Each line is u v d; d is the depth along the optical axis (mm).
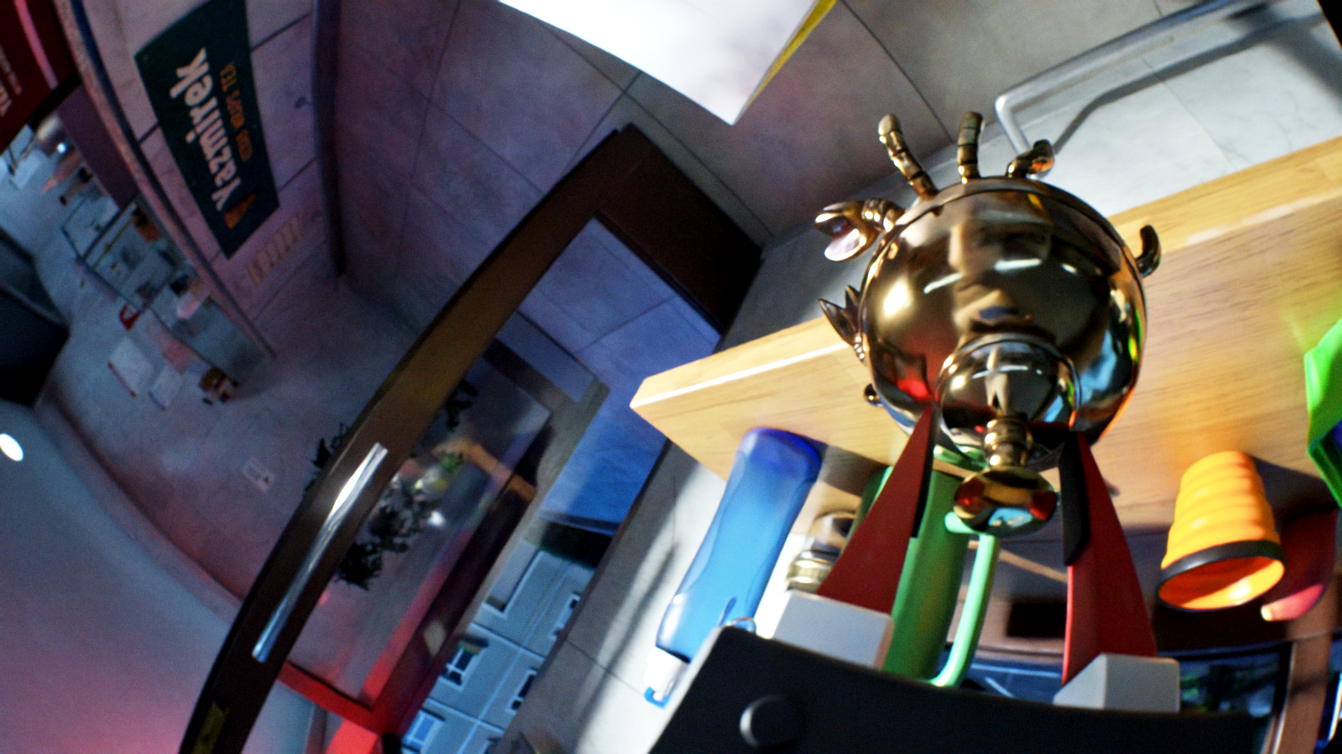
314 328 3094
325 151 1813
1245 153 187
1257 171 61
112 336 2110
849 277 829
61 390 1760
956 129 751
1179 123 296
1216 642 169
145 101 626
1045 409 79
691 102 1024
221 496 2510
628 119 1146
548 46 1039
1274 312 72
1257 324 83
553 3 220
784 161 1042
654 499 880
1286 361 74
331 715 1821
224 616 2318
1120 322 71
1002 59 580
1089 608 53
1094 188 420
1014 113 645
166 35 535
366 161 1858
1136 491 197
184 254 1311
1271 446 98
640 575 750
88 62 347
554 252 967
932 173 797
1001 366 84
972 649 194
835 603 68
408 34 1147
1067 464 81
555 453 2363
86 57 332
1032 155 85
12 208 1089
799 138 971
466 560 1992
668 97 1039
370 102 1497
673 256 1133
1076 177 457
